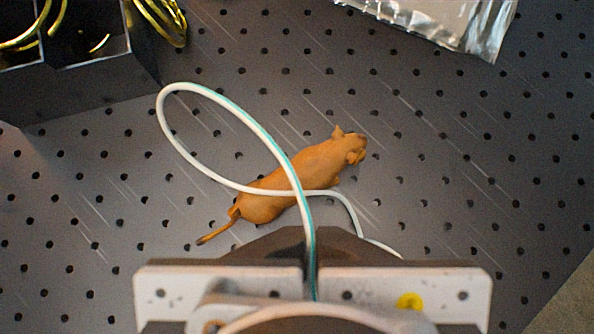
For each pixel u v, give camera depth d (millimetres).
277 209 297
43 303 334
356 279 113
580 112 363
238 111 199
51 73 299
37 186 354
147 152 361
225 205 349
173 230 345
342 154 290
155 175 355
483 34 378
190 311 116
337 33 380
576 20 381
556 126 360
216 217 347
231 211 328
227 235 344
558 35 378
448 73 371
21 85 303
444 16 356
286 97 368
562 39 377
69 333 329
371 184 351
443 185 351
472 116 363
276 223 346
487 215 345
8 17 319
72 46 337
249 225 345
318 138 360
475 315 114
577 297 1109
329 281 113
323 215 347
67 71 302
